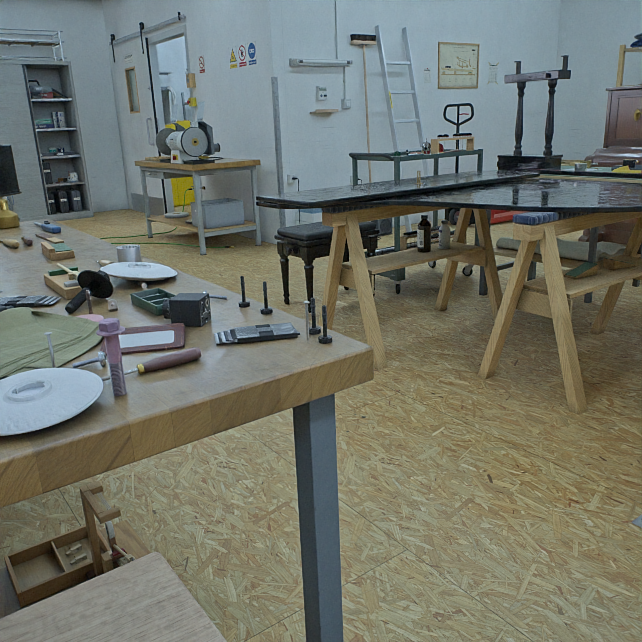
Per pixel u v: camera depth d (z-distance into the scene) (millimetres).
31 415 570
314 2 5513
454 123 6236
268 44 5399
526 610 1461
